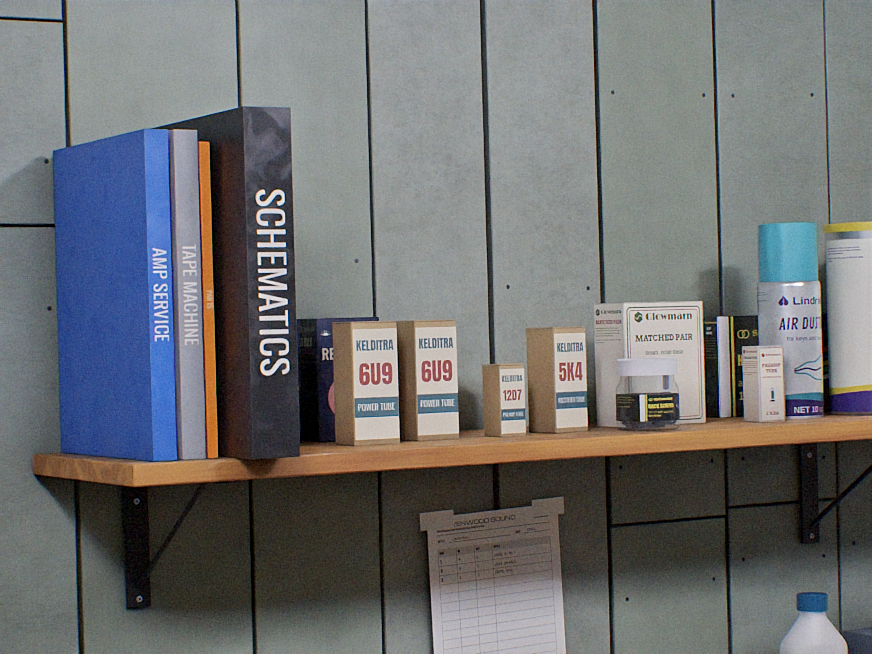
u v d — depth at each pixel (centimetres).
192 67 207.2
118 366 186.0
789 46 244.8
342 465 187.4
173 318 182.3
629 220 233.1
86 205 191.6
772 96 243.4
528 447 197.2
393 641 217.7
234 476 182.2
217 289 184.6
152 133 180.4
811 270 226.2
